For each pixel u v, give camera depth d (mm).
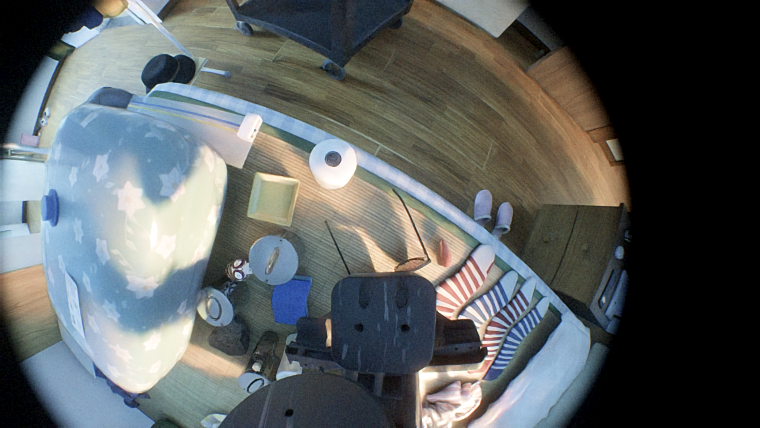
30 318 375
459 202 796
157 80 573
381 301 80
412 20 672
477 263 334
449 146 767
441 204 344
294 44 765
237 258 389
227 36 781
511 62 621
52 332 509
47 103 1000
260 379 334
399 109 770
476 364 104
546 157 684
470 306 348
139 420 563
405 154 797
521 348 352
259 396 58
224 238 386
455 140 759
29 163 787
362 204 353
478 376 375
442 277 354
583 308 345
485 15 478
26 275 359
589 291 309
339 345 84
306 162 352
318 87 792
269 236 293
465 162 768
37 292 422
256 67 800
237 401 454
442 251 330
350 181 349
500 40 601
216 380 448
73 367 523
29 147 243
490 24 509
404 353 73
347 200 354
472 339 109
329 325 168
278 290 360
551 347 274
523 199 745
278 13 572
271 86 809
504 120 701
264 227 375
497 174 752
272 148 354
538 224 669
